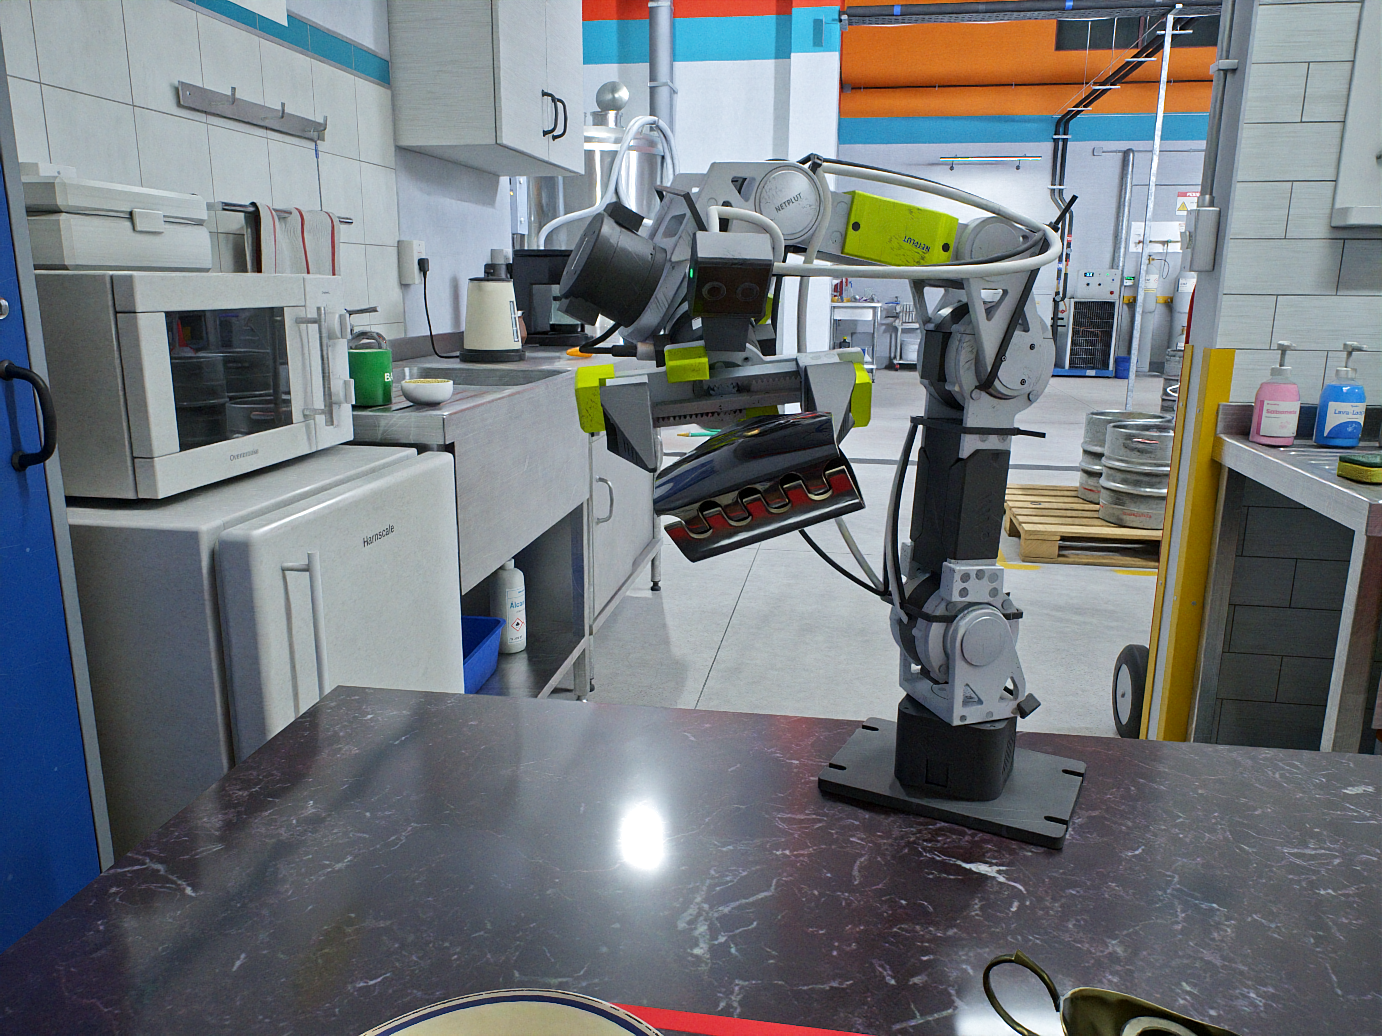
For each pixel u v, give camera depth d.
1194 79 12.159
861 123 12.880
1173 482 2.072
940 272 0.521
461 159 2.948
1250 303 1.860
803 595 3.664
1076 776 0.773
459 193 3.095
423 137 2.642
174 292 1.163
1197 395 1.961
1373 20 1.718
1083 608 3.543
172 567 1.107
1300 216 1.815
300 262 2.086
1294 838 0.706
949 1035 0.518
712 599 3.608
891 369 13.337
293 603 1.160
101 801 1.128
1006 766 0.759
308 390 1.455
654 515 3.634
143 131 1.738
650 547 3.534
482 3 2.542
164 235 1.371
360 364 1.747
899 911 0.620
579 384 0.542
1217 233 1.884
